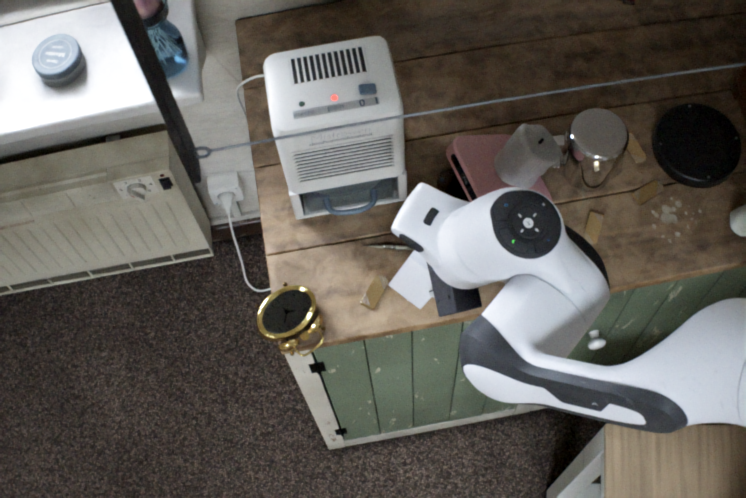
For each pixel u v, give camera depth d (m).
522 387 0.882
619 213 1.380
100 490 2.081
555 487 1.884
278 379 2.171
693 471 1.352
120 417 2.149
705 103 1.450
